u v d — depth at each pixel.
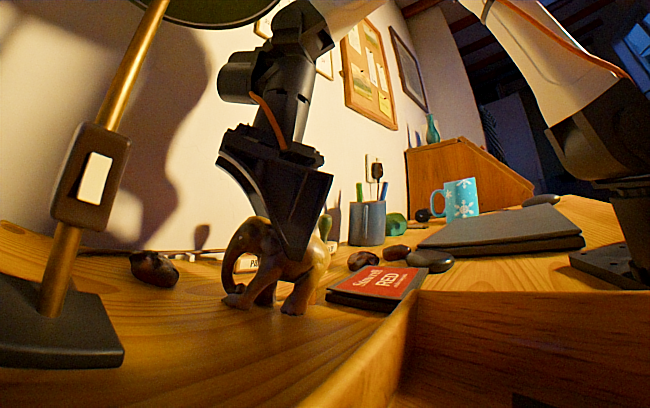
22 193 0.155
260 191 0.160
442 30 1.679
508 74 2.585
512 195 0.352
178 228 0.236
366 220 0.313
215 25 0.293
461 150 0.593
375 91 0.788
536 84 0.120
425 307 0.051
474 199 0.342
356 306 0.098
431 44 1.711
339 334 0.067
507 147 1.549
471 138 1.073
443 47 1.604
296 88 0.247
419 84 1.385
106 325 0.051
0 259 0.068
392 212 0.550
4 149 0.165
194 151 0.309
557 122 0.091
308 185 0.171
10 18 0.228
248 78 0.286
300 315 0.096
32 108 0.207
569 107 0.080
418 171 0.681
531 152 1.273
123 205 0.216
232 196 0.305
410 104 1.086
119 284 0.107
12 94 0.197
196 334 0.068
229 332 0.074
